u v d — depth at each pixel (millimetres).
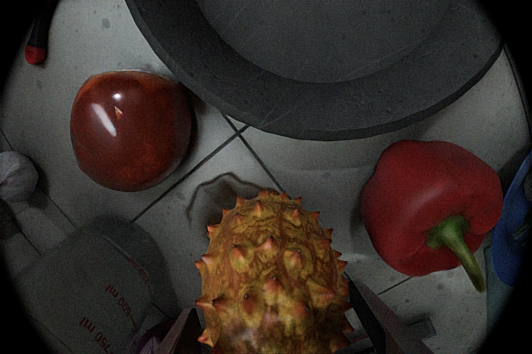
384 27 128
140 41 163
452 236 121
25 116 192
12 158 180
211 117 178
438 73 113
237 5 131
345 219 198
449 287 215
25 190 190
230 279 100
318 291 94
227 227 128
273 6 130
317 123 121
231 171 192
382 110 118
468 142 166
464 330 237
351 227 200
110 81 127
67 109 186
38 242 247
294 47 137
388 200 130
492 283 207
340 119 121
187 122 164
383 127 118
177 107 150
